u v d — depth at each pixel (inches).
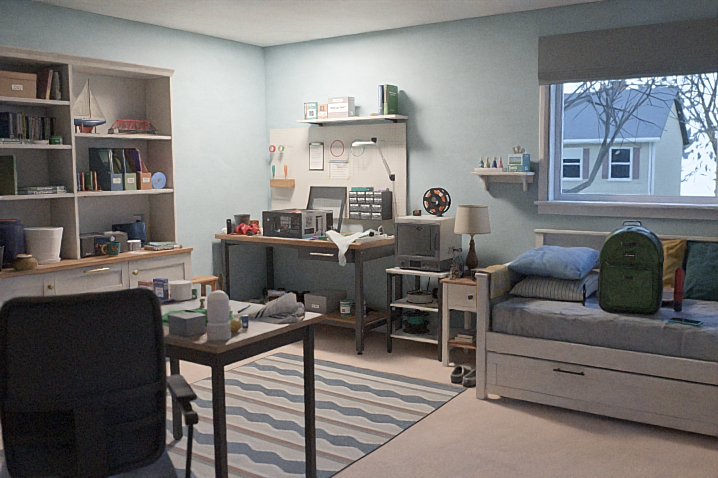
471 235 185.98
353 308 212.64
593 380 141.36
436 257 185.65
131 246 182.02
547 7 179.88
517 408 149.75
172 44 203.36
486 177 193.17
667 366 132.53
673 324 133.68
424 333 195.51
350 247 190.12
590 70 173.75
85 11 178.51
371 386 165.36
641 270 139.51
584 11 174.82
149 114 194.61
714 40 156.86
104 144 184.57
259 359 189.35
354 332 220.00
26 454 69.81
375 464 122.30
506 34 187.26
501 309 152.96
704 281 154.79
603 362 139.62
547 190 184.84
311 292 215.36
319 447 129.48
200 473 118.58
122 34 188.52
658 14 164.88
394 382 168.21
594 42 172.37
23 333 66.50
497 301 161.27
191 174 212.43
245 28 204.75
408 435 135.41
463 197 199.25
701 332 130.09
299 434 135.89
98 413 68.81
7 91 152.21
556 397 146.02
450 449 128.46
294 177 233.44
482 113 193.46
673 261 161.78
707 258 157.50
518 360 150.23
